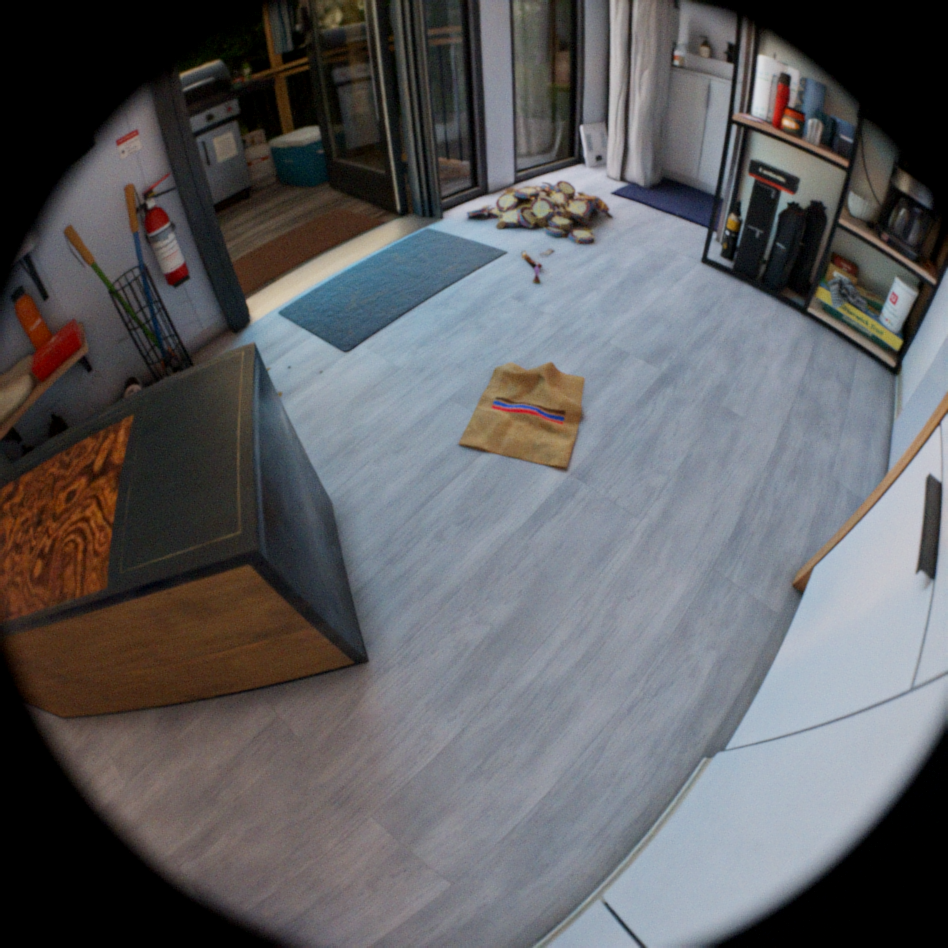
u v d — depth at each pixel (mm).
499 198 1822
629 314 1367
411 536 934
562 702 727
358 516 965
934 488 340
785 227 1285
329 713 718
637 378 1188
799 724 394
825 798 238
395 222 1864
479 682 755
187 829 537
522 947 444
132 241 956
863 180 1040
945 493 323
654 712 702
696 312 1383
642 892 375
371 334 1337
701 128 1901
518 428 1086
